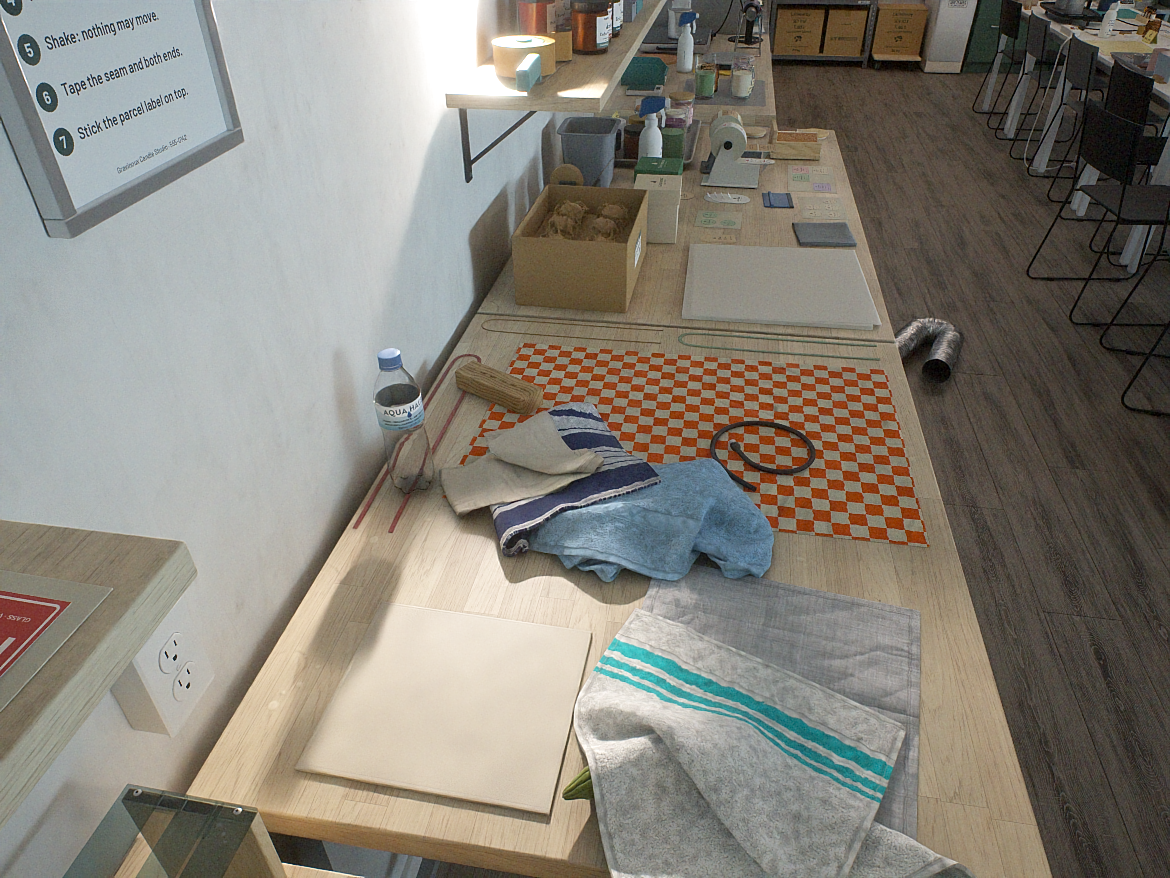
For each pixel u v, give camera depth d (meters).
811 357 1.409
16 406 0.559
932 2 7.152
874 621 0.923
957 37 7.052
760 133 2.494
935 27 7.040
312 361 0.973
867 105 6.365
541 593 0.964
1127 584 2.187
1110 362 3.136
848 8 7.336
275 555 0.928
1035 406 2.893
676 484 1.060
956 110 6.216
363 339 1.111
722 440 1.211
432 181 1.320
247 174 0.806
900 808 0.742
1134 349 3.216
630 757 0.739
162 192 0.686
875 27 7.321
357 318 1.086
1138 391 2.966
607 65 1.488
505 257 1.819
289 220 0.892
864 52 7.384
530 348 1.443
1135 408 2.852
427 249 1.325
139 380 0.679
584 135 2.013
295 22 0.868
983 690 0.846
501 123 1.689
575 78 1.403
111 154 0.610
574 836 0.724
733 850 0.709
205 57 0.708
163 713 0.689
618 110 2.797
